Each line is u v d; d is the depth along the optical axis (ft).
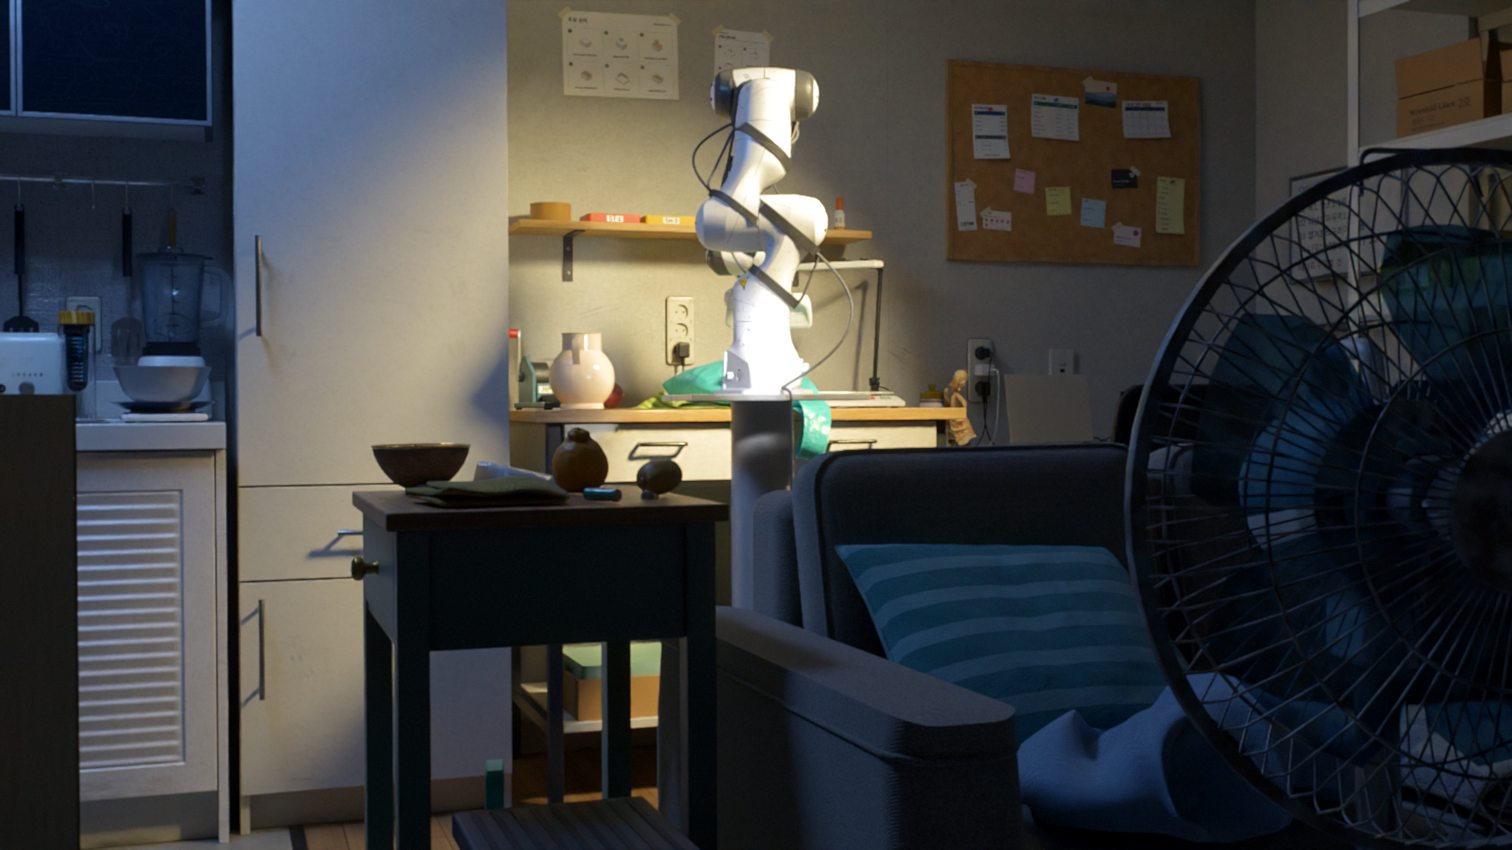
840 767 4.911
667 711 6.809
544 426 10.978
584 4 12.698
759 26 13.192
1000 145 13.896
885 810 4.586
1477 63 10.835
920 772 4.538
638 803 5.243
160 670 9.908
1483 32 12.049
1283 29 14.435
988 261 13.916
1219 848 5.001
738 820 5.874
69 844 5.894
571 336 11.027
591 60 12.718
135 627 9.857
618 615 5.603
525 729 12.549
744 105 9.990
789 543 6.787
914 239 13.678
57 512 5.843
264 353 10.187
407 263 10.482
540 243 12.596
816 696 5.146
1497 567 2.777
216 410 11.596
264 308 10.185
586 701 10.954
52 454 5.823
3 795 5.624
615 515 5.522
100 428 9.716
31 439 5.736
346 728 10.377
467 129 10.606
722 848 6.066
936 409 11.592
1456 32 12.417
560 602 5.533
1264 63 14.701
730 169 10.899
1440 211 12.596
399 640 5.319
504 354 10.701
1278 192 14.523
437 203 10.544
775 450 9.746
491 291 10.668
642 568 5.631
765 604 6.954
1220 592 6.921
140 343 11.522
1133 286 14.406
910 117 13.655
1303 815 2.916
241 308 10.138
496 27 10.665
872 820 4.665
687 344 12.876
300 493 10.268
